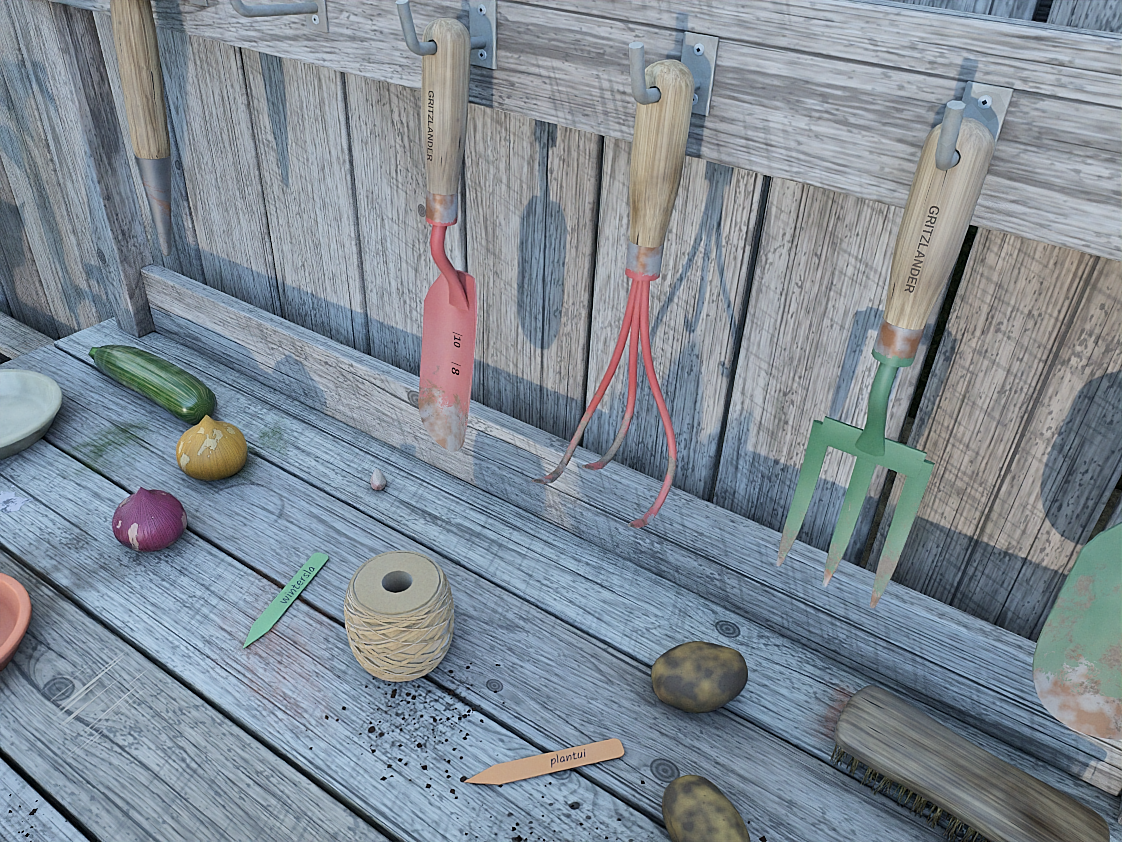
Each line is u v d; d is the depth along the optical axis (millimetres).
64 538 816
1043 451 639
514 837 597
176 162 1079
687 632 755
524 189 797
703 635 753
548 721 676
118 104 1087
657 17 519
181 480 892
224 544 819
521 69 588
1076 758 645
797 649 745
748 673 722
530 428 837
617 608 774
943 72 448
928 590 749
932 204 427
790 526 583
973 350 634
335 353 934
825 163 503
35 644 716
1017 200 456
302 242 1010
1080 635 500
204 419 867
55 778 620
